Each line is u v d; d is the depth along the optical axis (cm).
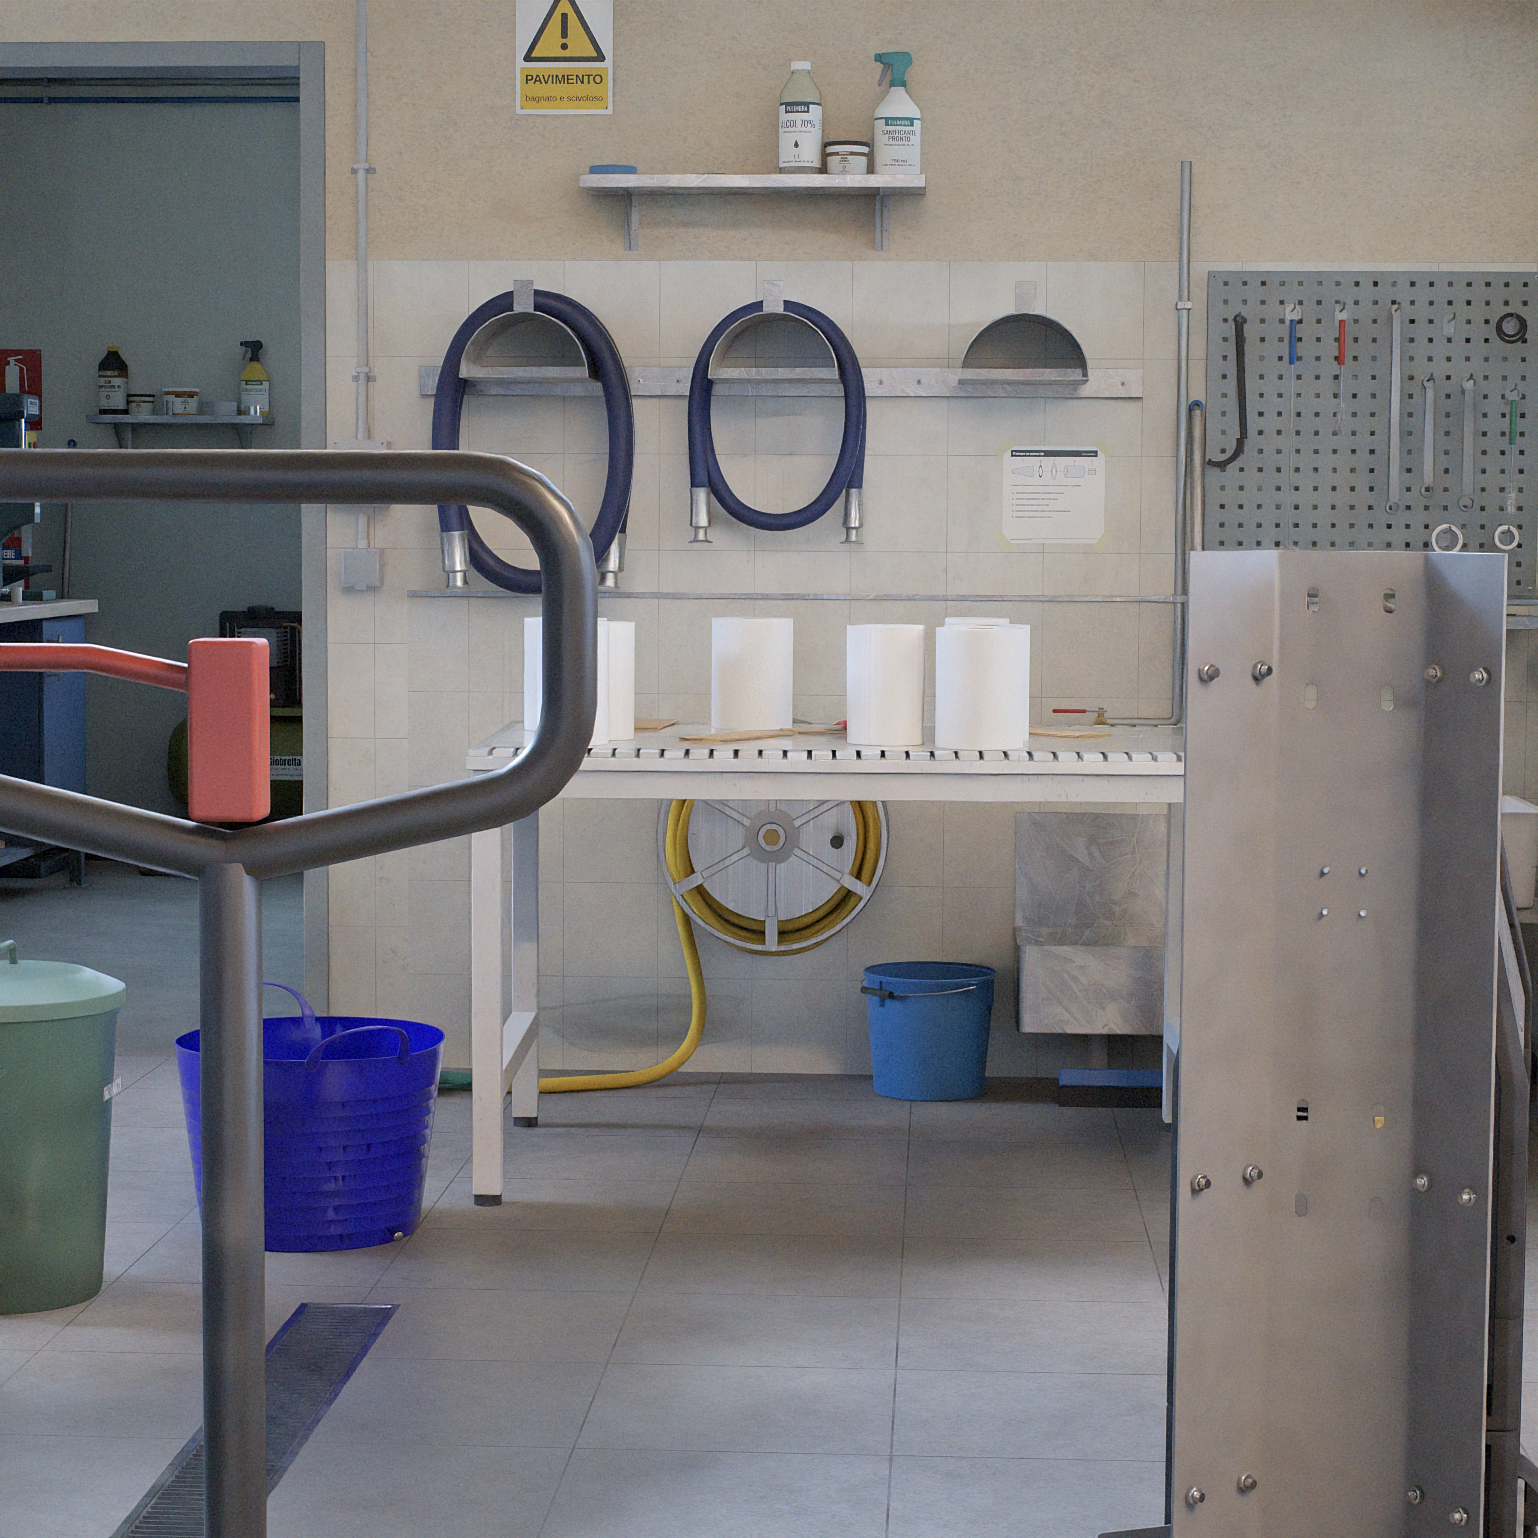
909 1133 599.6
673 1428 404.7
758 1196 543.2
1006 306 648.7
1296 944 279.0
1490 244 642.2
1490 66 639.3
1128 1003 628.5
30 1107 456.3
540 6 648.9
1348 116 641.7
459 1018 666.7
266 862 155.1
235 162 1069.9
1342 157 642.5
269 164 1069.3
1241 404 641.6
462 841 663.7
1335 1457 281.7
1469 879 269.4
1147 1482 383.2
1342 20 640.3
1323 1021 279.0
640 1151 581.1
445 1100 630.4
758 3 646.6
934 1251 503.3
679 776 527.5
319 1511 370.0
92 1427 403.3
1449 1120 272.9
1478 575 267.1
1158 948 627.3
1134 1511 371.9
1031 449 650.5
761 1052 663.7
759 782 527.3
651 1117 614.0
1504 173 640.9
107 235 1074.3
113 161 1072.2
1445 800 272.2
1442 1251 274.4
